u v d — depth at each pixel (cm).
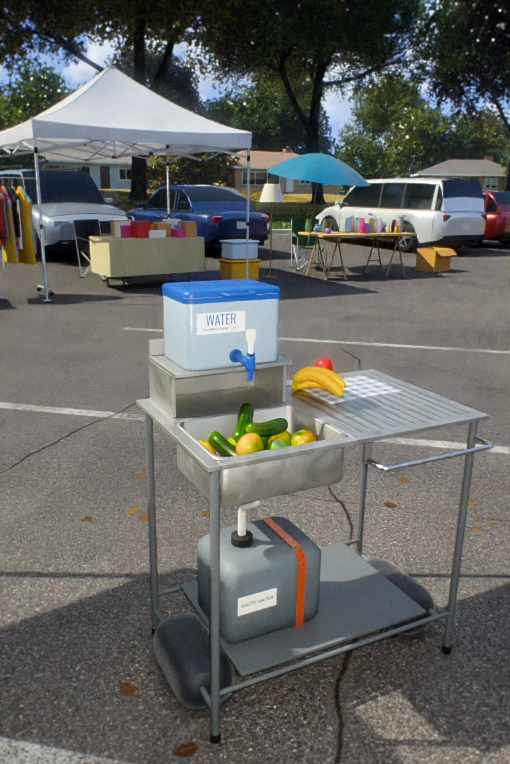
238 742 185.5
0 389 504.1
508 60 3211.9
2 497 329.4
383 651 223.1
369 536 297.4
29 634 229.0
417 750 183.7
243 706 198.5
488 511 322.3
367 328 747.6
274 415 201.7
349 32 2840.1
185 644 201.9
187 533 297.7
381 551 285.1
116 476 355.3
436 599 252.1
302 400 208.3
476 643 227.7
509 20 3207.7
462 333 728.6
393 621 210.6
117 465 369.4
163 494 335.3
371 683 208.5
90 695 201.9
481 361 608.8
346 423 188.3
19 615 239.1
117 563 273.1
